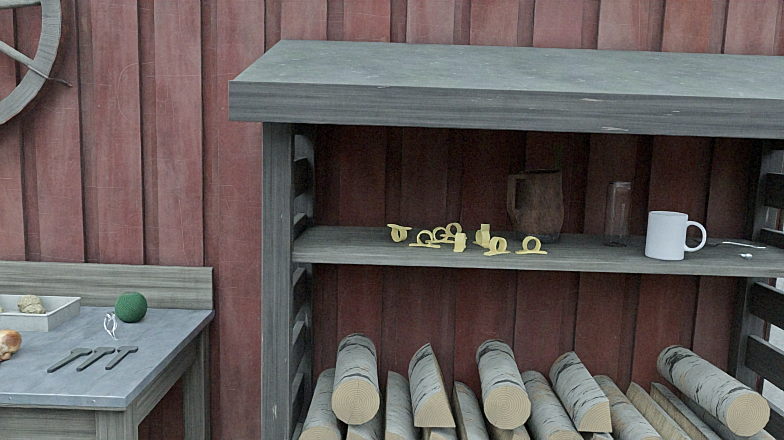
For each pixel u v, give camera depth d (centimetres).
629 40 166.9
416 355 168.5
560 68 139.6
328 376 168.3
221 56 167.7
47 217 174.1
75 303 165.7
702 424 151.5
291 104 115.7
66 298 167.7
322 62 137.3
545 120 116.1
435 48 159.9
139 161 171.7
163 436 185.3
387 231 165.3
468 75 129.0
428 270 176.0
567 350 181.3
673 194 172.8
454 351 179.6
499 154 171.3
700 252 149.3
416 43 167.1
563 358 168.9
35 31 166.9
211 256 177.5
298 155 165.4
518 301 177.3
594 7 167.5
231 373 180.5
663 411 156.8
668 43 167.0
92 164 173.8
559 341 181.0
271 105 115.8
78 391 119.8
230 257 175.6
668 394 168.5
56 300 167.8
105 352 139.0
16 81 169.0
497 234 166.3
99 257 177.6
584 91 118.4
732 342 176.5
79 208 173.7
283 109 115.9
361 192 173.0
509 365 152.6
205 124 172.2
